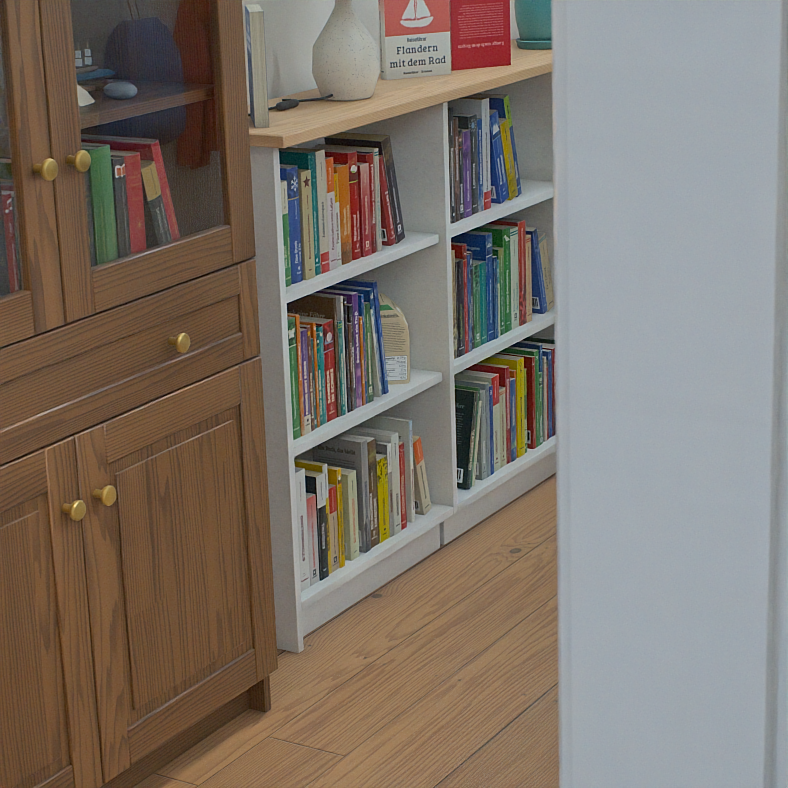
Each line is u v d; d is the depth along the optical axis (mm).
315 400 3745
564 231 1451
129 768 3213
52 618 2921
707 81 1354
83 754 3015
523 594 3956
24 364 2793
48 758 2946
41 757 2932
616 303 1435
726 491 1429
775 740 1478
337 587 3809
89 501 2953
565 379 1483
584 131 1412
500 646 3717
